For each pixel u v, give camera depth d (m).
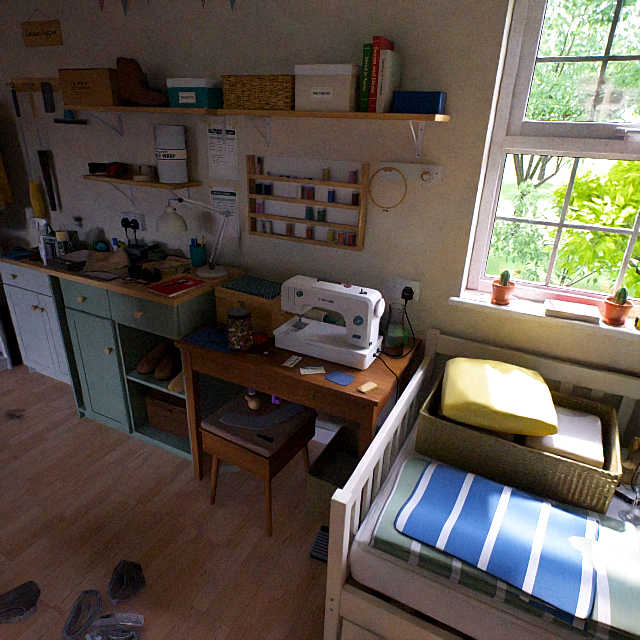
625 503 1.433
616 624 1.034
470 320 1.866
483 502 1.346
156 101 1.915
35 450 2.340
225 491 2.122
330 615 1.353
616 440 1.453
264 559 1.802
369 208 1.894
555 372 1.731
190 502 2.056
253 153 2.050
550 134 1.637
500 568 1.147
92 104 2.072
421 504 1.346
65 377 2.805
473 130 1.620
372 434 1.619
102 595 1.649
